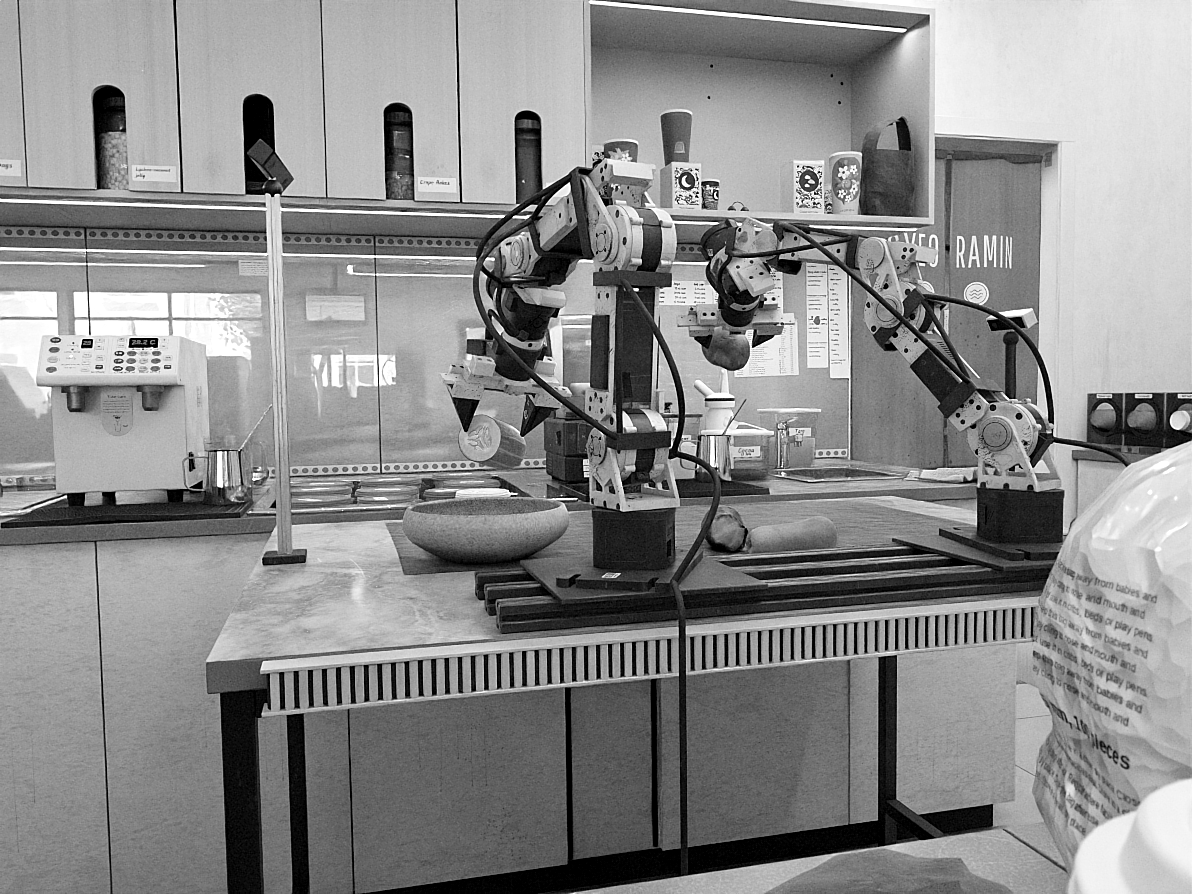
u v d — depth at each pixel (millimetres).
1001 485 1189
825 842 2307
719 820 2145
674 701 2102
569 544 1496
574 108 2445
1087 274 3412
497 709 2003
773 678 2160
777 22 2731
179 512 1870
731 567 1126
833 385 3171
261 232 2696
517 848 2030
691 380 3044
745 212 2581
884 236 2938
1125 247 3447
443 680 891
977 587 1089
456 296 2843
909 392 3285
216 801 1871
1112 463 3263
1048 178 3403
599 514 1043
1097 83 3380
